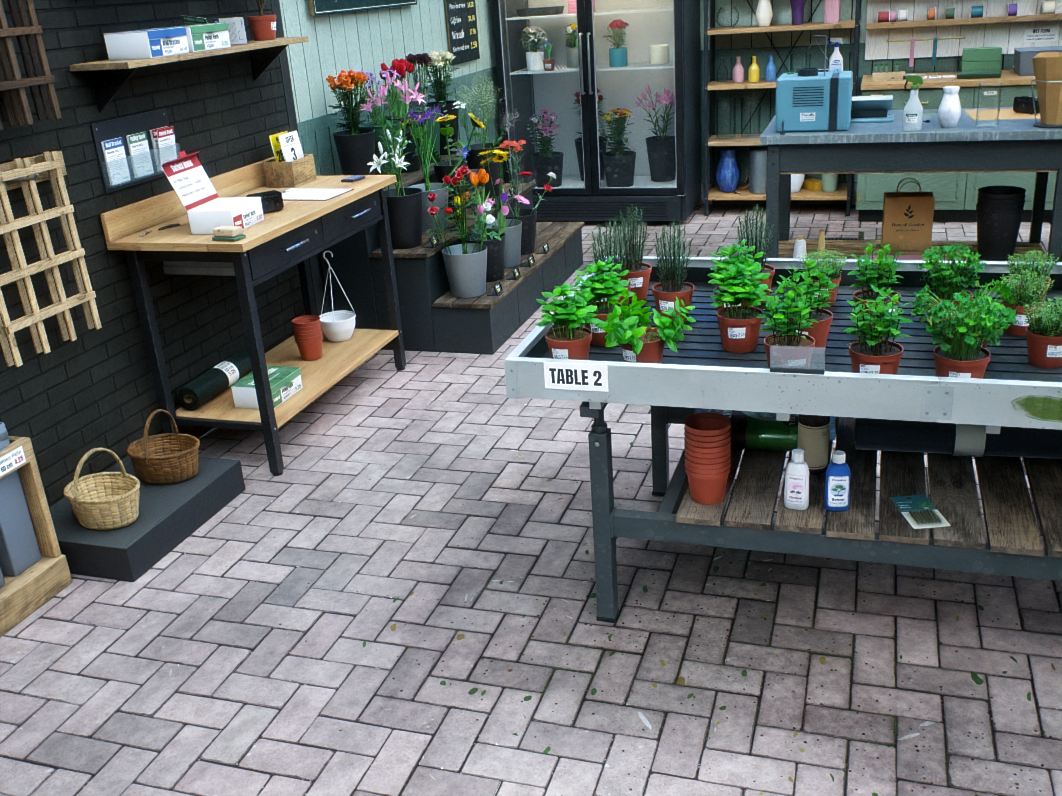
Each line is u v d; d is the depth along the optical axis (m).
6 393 3.304
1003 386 2.217
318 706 2.621
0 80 3.143
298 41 4.384
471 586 3.094
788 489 2.658
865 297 2.783
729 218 7.341
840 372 2.334
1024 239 6.300
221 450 4.151
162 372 3.890
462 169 4.809
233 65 4.359
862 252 5.433
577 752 2.405
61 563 3.217
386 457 3.988
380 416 4.370
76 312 3.576
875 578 2.992
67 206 3.387
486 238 5.242
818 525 2.592
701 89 7.492
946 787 2.230
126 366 3.832
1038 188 5.281
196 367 4.232
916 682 2.553
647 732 2.452
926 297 2.591
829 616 2.835
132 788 2.391
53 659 2.887
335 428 4.280
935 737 2.371
